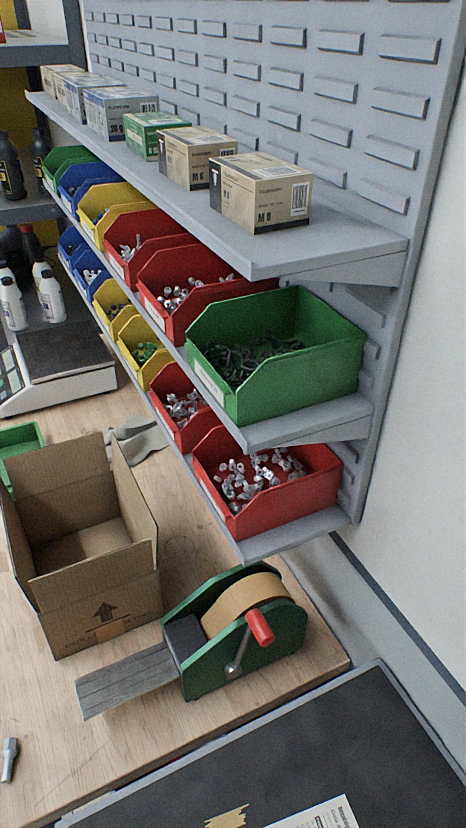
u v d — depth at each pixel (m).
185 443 0.854
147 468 1.296
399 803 0.670
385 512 0.712
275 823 0.654
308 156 0.624
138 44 1.009
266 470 0.807
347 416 0.626
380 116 0.505
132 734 0.829
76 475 1.053
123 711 0.856
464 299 0.497
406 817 0.659
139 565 0.863
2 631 0.964
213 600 0.878
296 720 0.747
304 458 0.833
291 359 0.577
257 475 0.780
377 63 0.491
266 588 0.844
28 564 0.915
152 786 0.685
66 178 1.234
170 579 1.049
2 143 1.502
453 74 0.431
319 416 0.622
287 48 0.605
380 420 0.652
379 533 0.739
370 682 0.789
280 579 0.904
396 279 0.536
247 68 0.682
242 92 0.718
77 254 1.393
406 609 0.729
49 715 0.851
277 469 0.836
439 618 0.666
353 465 0.718
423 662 0.726
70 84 0.970
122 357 1.092
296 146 0.640
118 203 1.125
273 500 0.710
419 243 0.517
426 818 0.658
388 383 0.618
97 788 0.773
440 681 0.702
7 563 1.079
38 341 1.552
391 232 0.527
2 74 2.047
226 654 0.824
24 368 1.476
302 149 0.631
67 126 0.966
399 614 0.749
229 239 0.512
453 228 0.487
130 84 1.108
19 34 1.699
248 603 0.825
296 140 0.637
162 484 1.254
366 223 0.548
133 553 0.833
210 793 0.679
